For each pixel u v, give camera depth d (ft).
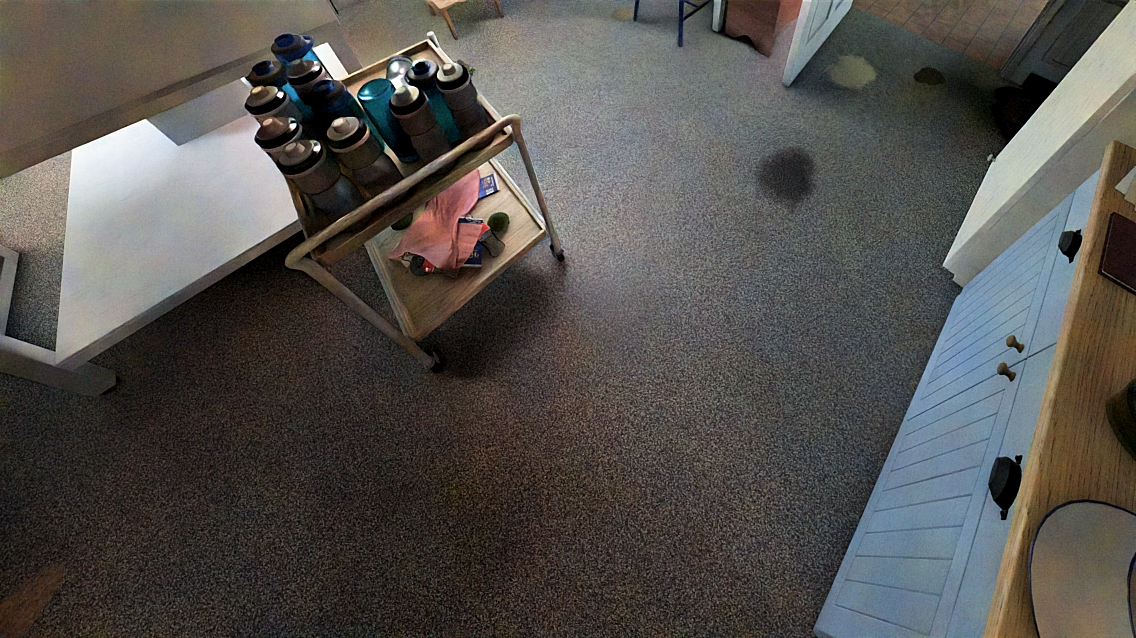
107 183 5.363
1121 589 1.613
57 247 5.521
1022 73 7.365
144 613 3.331
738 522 3.650
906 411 4.185
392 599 3.367
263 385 4.406
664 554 3.522
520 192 5.236
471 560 3.511
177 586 3.429
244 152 5.692
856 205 5.816
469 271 4.492
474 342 4.668
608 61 8.071
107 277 4.509
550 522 3.664
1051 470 1.862
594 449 4.007
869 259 5.277
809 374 4.416
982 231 4.456
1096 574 1.640
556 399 4.289
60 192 6.122
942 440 3.027
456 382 4.404
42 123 3.167
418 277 4.453
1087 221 2.778
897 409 4.197
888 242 5.432
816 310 4.861
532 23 8.995
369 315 3.364
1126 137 3.201
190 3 3.447
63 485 3.872
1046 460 1.886
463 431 4.115
